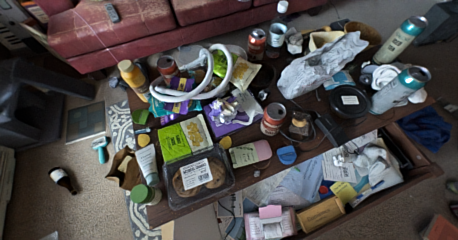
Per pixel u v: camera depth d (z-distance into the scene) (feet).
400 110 2.124
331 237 3.270
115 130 4.237
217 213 2.287
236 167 1.807
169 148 1.871
